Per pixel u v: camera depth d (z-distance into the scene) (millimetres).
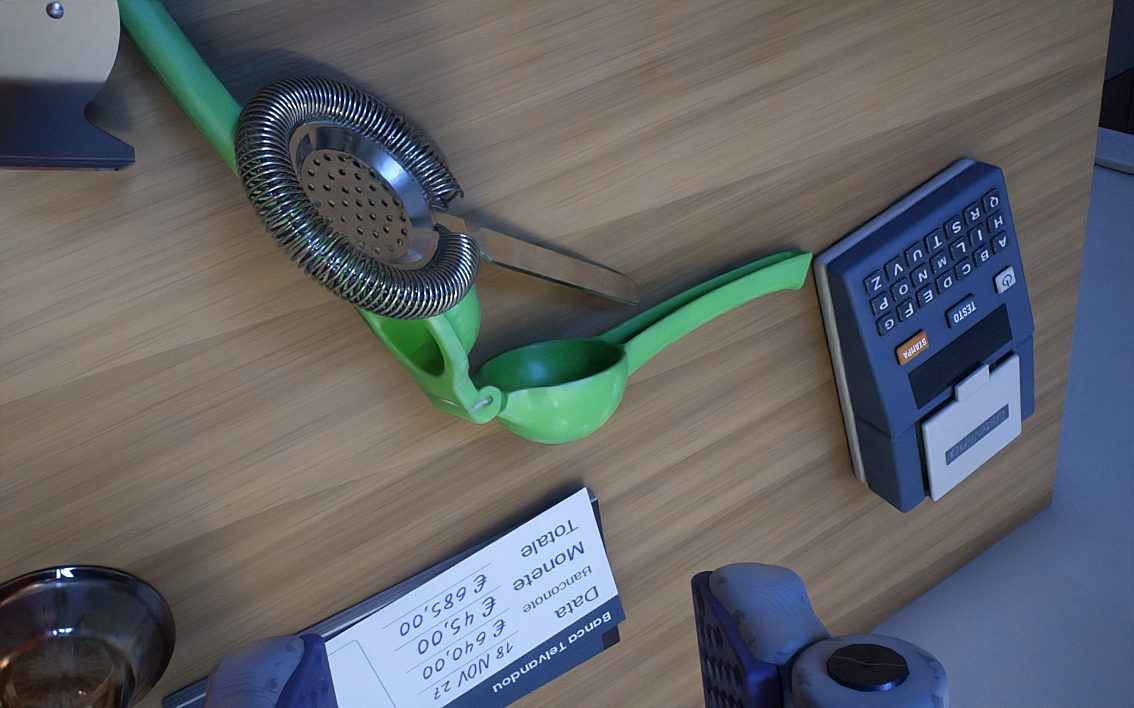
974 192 464
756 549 544
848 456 551
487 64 338
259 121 264
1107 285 919
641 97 376
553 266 366
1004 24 463
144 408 329
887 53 433
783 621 102
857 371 483
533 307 393
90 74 256
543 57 348
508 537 428
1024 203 533
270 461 362
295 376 352
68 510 330
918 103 456
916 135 465
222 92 276
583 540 455
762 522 536
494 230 368
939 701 85
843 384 506
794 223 449
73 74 255
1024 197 531
